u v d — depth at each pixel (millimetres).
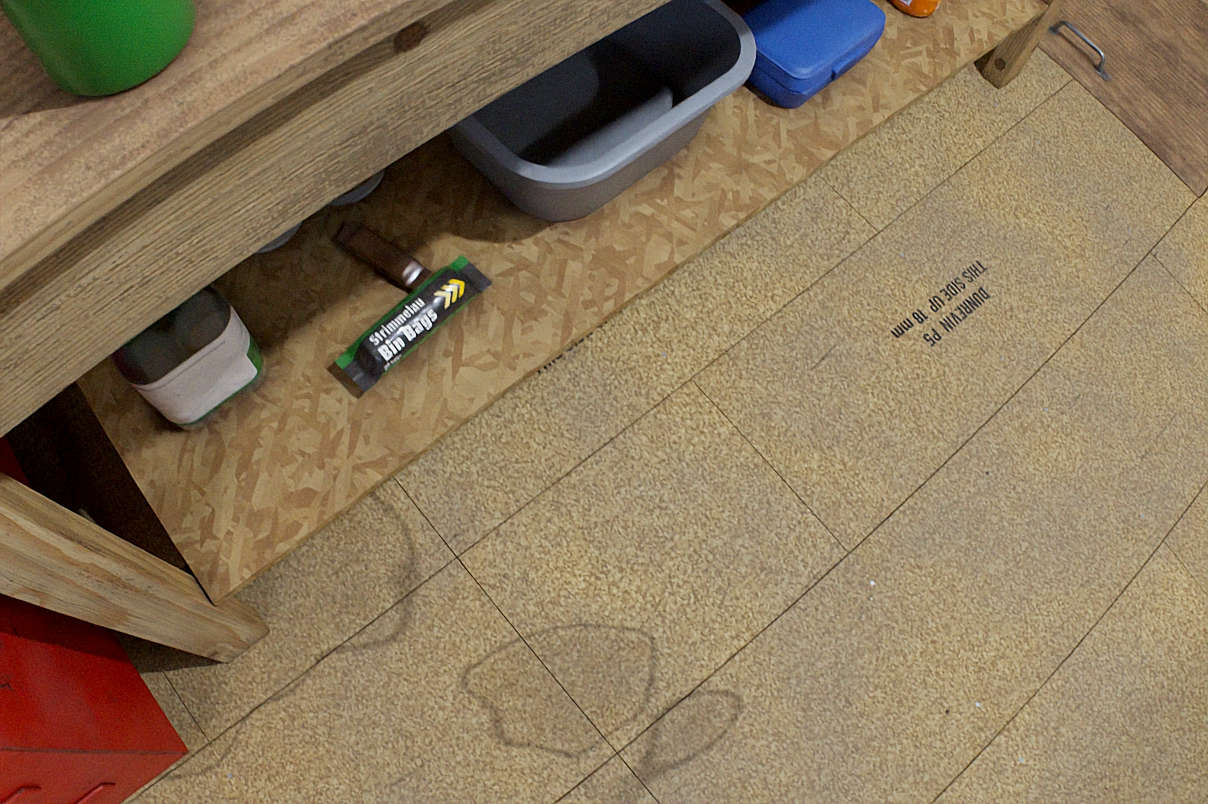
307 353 1005
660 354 1245
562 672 1102
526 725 1080
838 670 1100
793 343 1251
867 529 1161
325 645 1112
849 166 1356
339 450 966
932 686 1091
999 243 1313
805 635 1115
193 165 390
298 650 1109
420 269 1024
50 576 629
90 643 925
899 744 1067
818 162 1095
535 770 1061
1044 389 1230
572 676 1100
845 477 1185
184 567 940
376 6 371
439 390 989
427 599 1132
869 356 1245
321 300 1027
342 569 1145
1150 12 1518
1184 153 1391
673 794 1051
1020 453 1197
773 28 1078
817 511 1170
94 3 305
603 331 1257
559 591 1136
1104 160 1377
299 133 422
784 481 1186
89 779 803
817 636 1115
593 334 1255
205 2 375
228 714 1081
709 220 1063
